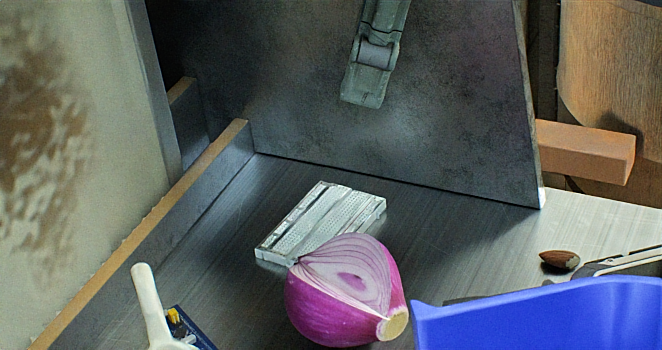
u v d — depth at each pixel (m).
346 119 0.743
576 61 1.268
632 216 0.702
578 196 0.724
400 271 0.681
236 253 0.711
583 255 0.676
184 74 0.786
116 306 0.670
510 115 0.680
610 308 0.318
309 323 0.596
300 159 0.787
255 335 0.647
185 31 0.759
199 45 0.762
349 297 0.601
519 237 0.696
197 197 0.737
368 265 0.612
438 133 0.715
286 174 0.777
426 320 0.308
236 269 0.698
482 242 0.696
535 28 2.222
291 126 0.770
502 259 0.681
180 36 0.765
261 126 0.784
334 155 0.769
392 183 0.756
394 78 0.703
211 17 0.741
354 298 0.604
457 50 0.668
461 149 0.714
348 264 0.620
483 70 0.668
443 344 0.315
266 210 0.745
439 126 0.711
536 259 0.677
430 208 0.729
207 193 0.749
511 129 0.686
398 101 0.713
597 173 1.204
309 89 0.741
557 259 0.664
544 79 2.193
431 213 0.725
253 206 0.750
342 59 0.712
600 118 1.259
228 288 0.684
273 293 0.676
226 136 0.770
